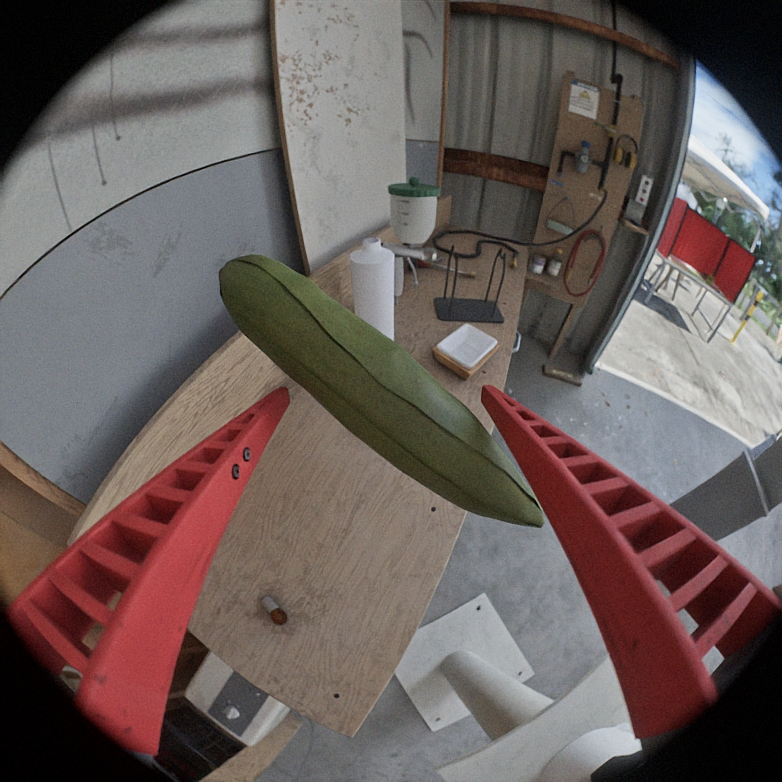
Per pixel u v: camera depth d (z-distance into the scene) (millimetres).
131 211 232
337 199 592
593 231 1088
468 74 872
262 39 190
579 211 1104
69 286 187
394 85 532
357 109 480
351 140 527
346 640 269
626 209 949
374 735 527
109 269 241
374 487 419
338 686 222
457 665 644
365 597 311
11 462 124
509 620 868
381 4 251
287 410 511
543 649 750
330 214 595
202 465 55
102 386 286
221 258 435
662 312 2649
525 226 1489
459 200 1553
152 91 130
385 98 537
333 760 410
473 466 85
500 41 615
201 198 334
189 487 56
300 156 428
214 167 321
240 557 333
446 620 885
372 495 410
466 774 105
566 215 1159
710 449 1294
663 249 2180
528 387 1715
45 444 188
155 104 152
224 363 393
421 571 336
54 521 230
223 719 277
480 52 723
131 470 265
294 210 501
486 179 1372
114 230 221
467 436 87
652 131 553
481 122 1101
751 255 1202
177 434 337
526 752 117
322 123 423
